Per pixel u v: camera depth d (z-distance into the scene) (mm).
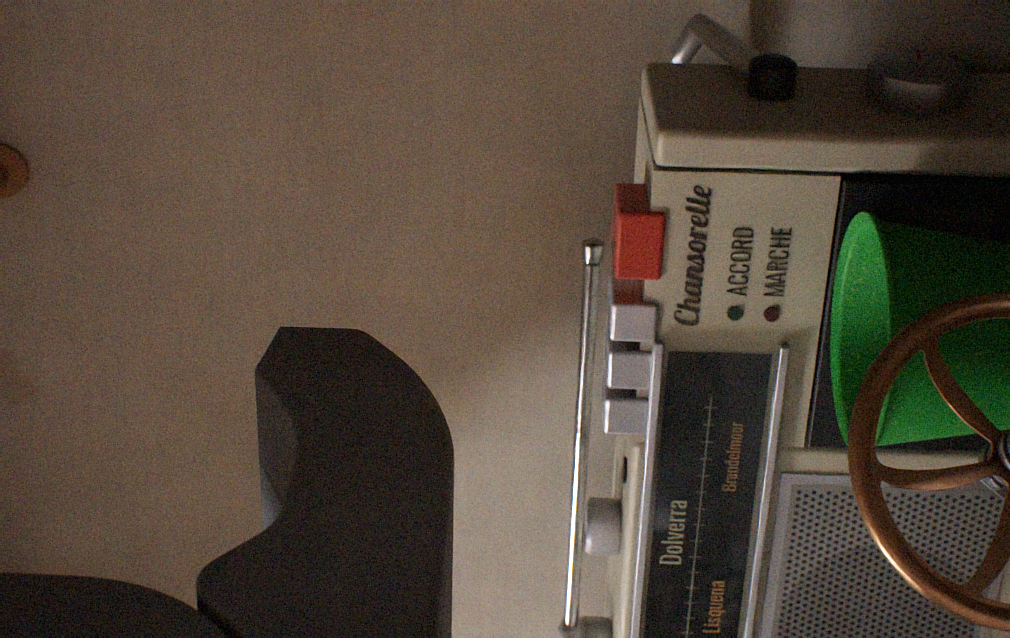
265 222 725
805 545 630
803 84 597
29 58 692
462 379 760
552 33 684
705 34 623
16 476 788
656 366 589
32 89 698
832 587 640
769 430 602
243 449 779
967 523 624
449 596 175
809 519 624
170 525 800
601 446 776
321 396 189
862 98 584
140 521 799
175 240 730
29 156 712
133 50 690
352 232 727
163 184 718
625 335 585
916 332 420
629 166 711
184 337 752
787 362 587
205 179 716
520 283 737
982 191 556
